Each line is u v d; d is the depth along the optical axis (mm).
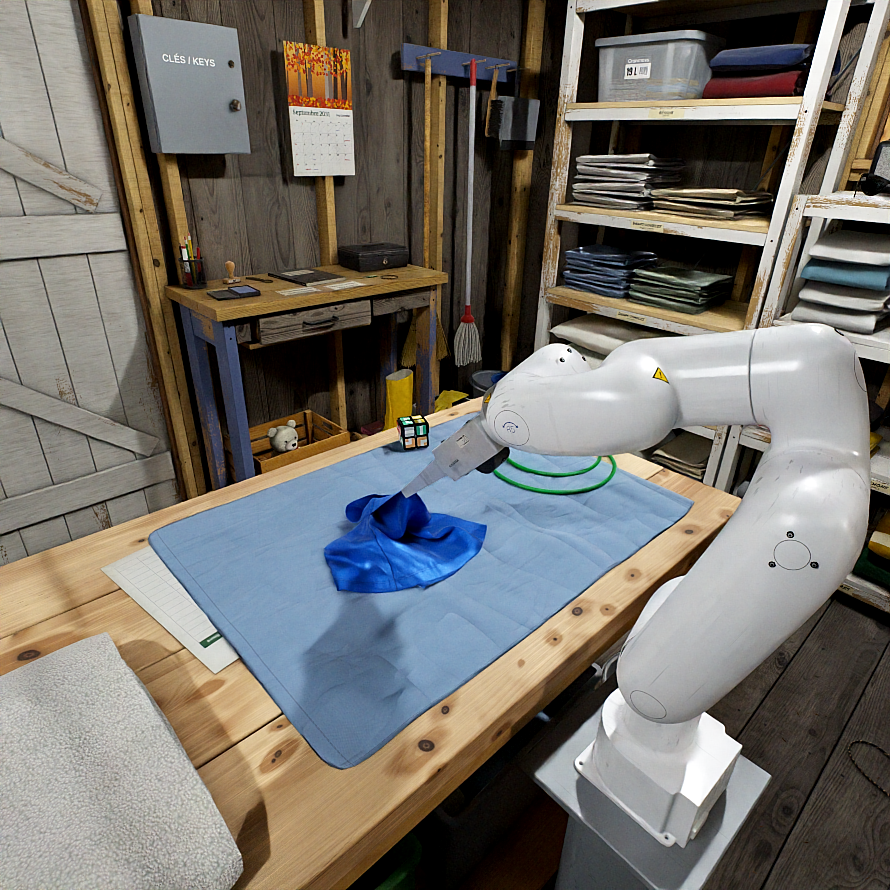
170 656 672
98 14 1688
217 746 574
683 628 458
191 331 2080
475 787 1163
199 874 445
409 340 2827
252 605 744
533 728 1288
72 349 2013
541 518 937
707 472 2268
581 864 749
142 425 2266
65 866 427
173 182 1974
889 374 2136
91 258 1959
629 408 474
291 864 482
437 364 3148
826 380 431
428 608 749
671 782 624
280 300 1932
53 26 1695
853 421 440
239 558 826
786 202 1814
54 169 1796
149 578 787
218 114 1912
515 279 3284
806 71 1837
